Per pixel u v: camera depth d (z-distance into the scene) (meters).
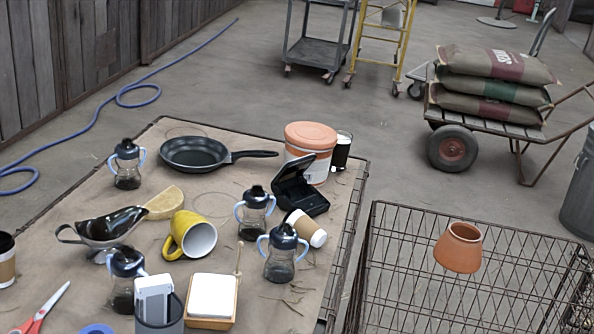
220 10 6.445
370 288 2.377
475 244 1.306
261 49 5.440
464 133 3.331
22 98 3.129
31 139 3.205
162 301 0.889
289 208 1.394
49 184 2.800
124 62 4.302
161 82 4.292
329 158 1.523
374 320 2.199
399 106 4.463
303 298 1.129
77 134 3.307
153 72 4.420
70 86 3.605
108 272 1.126
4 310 0.998
